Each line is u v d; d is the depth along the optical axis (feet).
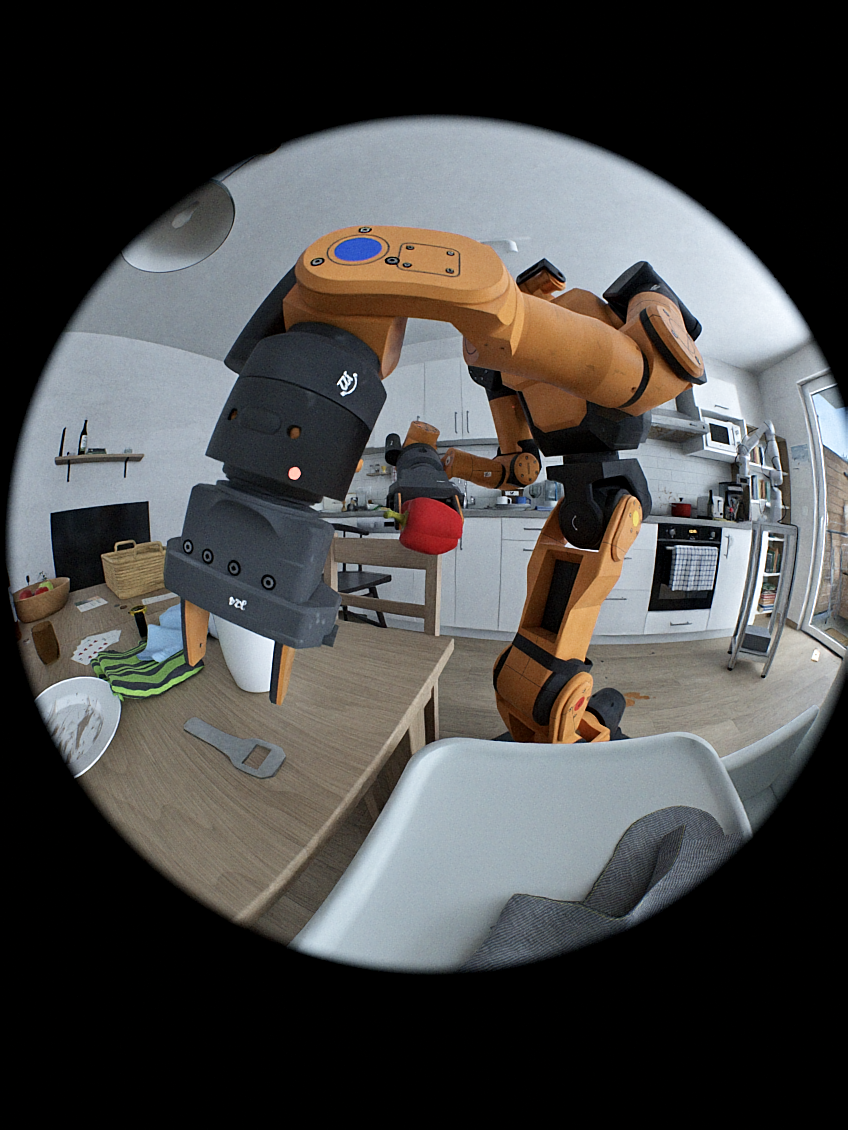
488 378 1.905
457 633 6.501
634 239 1.808
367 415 0.424
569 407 1.273
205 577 0.364
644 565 4.795
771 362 2.382
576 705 1.291
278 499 0.399
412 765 0.544
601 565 1.293
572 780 0.472
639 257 2.245
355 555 2.857
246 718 0.626
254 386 0.302
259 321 0.344
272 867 0.184
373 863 0.261
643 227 1.364
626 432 1.243
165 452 5.038
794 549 1.905
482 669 5.016
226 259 2.155
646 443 5.920
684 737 0.433
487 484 2.128
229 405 0.312
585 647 1.508
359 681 0.930
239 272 2.731
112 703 0.338
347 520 6.776
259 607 0.391
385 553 2.727
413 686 0.915
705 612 4.322
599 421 1.202
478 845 0.329
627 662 4.527
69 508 2.145
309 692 0.829
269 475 0.331
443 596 6.264
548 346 0.447
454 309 0.331
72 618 0.670
